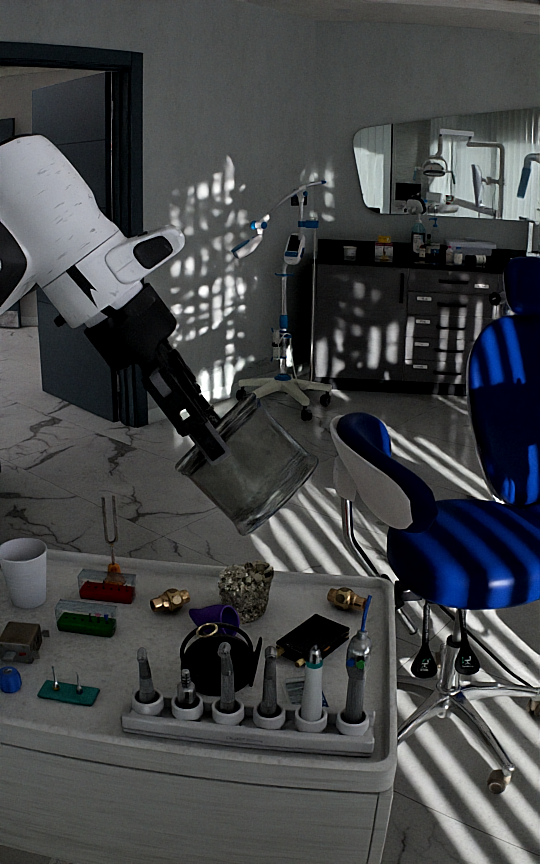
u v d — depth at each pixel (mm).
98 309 636
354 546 1719
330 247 5232
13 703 811
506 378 2196
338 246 5222
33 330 6925
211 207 4434
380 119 4929
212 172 4375
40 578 1004
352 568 2833
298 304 5282
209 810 753
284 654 921
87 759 754
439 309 4785
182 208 4259
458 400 4904
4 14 3085
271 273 4988
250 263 4808
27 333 6801
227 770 729
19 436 4176
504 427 2150
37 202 602
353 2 4157
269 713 763
